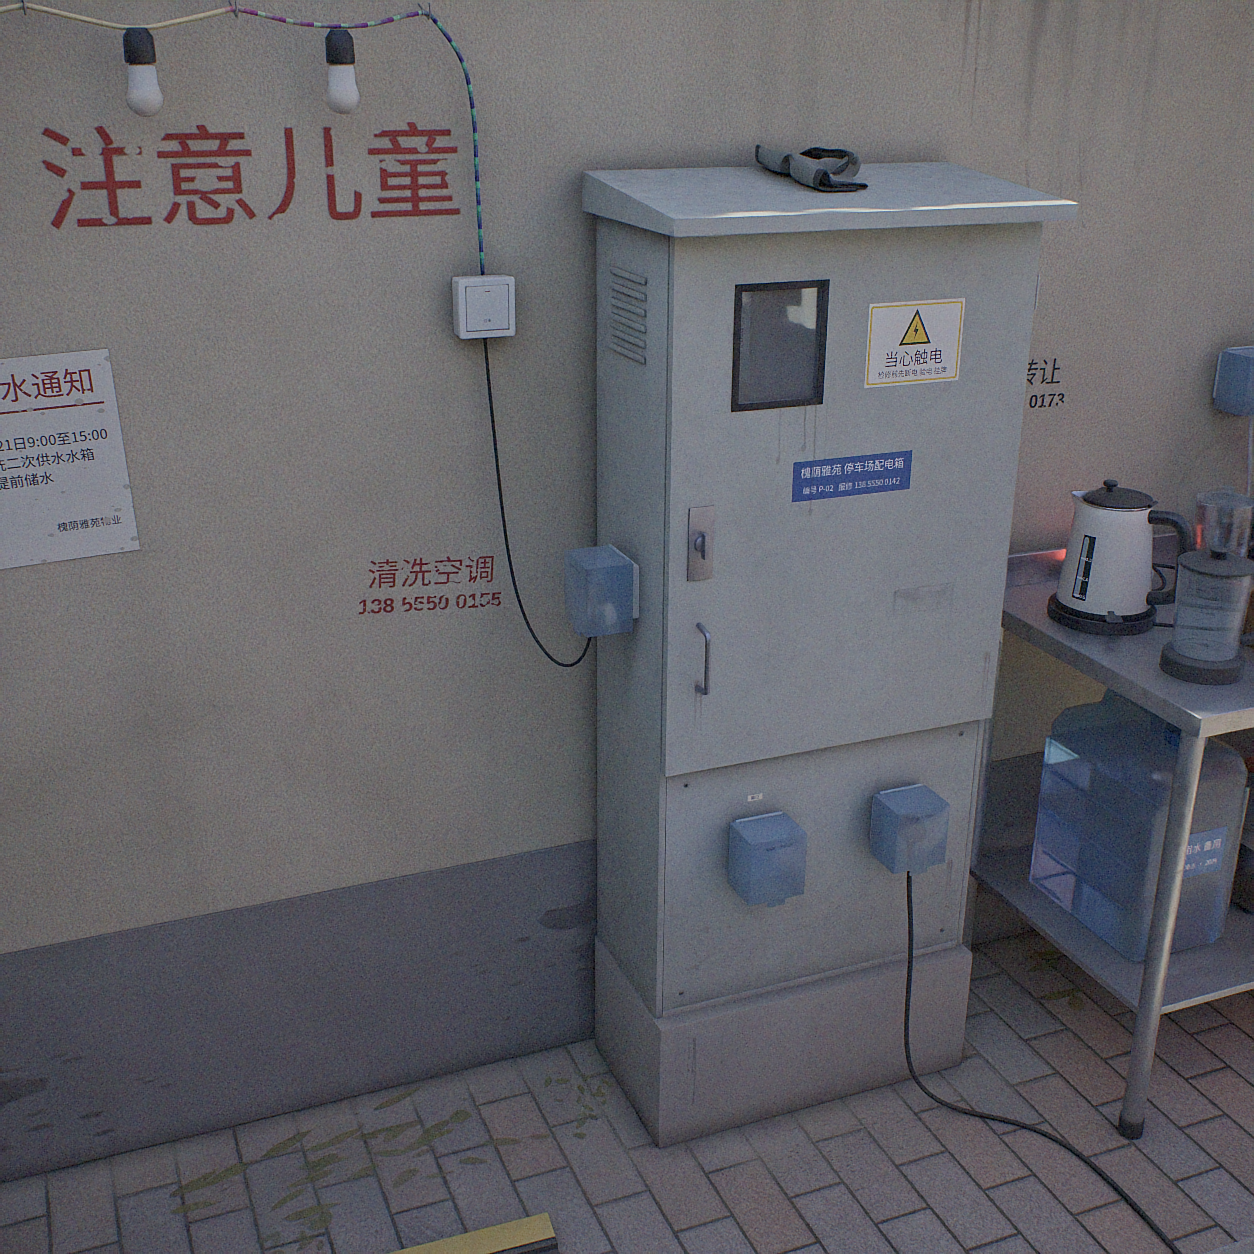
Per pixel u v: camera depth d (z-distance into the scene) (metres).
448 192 2.136
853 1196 2.385
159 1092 2.454
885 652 2.323
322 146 2.050
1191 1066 2.696
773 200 2.039
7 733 2.162
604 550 2.356
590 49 2.144
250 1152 2.473
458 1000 2.618
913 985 2.578
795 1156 2.471
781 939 2.468
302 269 2.096
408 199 2.117
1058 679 2.900
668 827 2.302
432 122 2.095
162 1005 2.402
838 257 2.058
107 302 2.014
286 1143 2.491
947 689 2.396
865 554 2.245
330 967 2.496
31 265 1.963
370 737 2.384
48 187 1.940
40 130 1.914
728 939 2.424
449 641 2.379
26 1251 2.268
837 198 2.073
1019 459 2.683
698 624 2.167
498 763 2.489
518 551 2.371
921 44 2.336
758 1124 2.544
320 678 2.317
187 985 2.407
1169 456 2.814
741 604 2.192
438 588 2.340
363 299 2.143
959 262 2.134
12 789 2.193
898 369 2.156
